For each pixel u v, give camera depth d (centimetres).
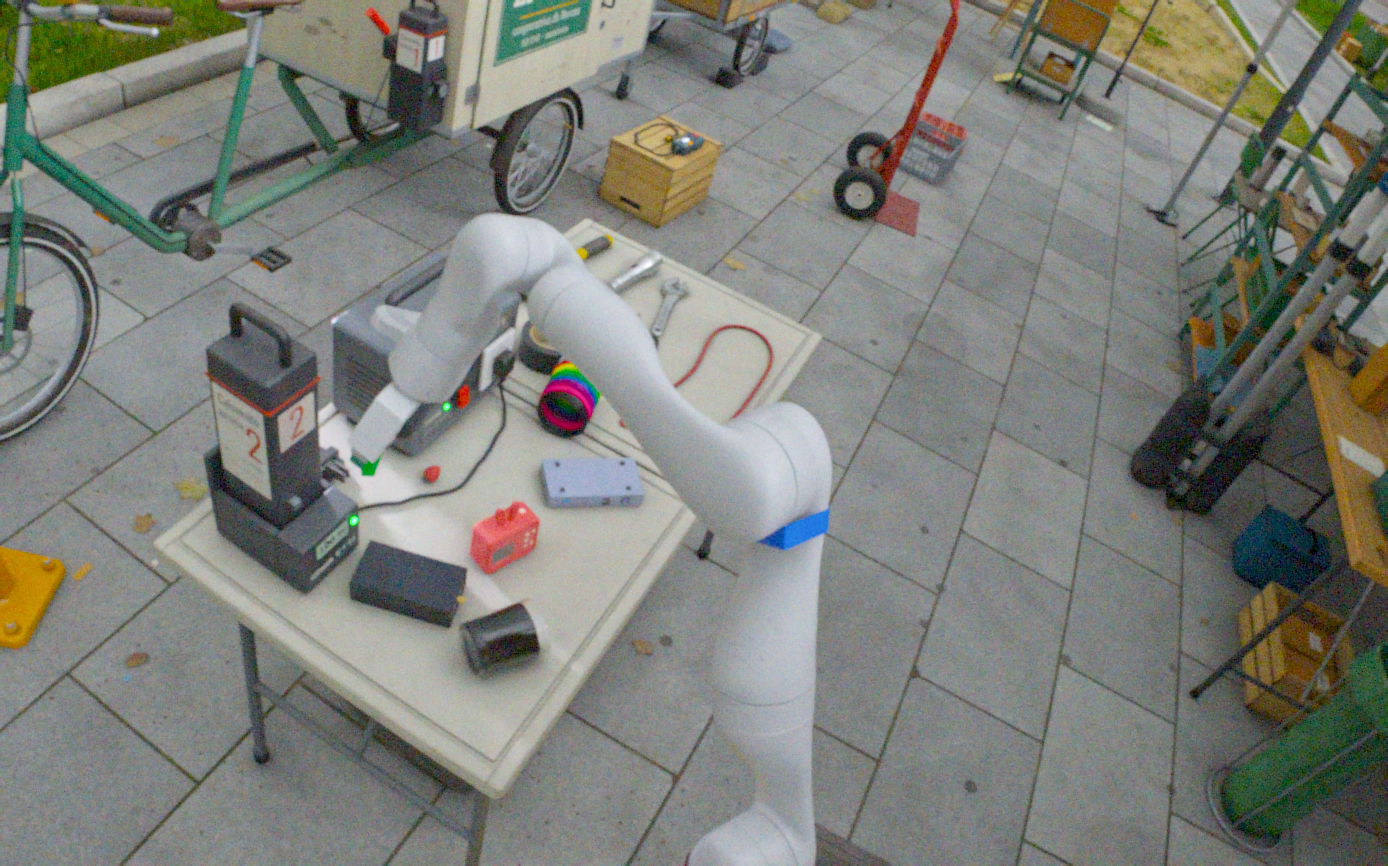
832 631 229.4
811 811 82.3
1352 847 215.0
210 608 188.8
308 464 111.5
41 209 271.5
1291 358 262.8
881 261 379.7
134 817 152.8
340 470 129.6
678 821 182.3
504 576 127.9
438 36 228.9
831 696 214.6
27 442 205.6
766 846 82.0
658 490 148.2
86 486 201.7
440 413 138.6
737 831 83.3
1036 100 642.7
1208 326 388.8
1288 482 342.5
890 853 187.5
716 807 186.7
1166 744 227.2
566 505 139.9
